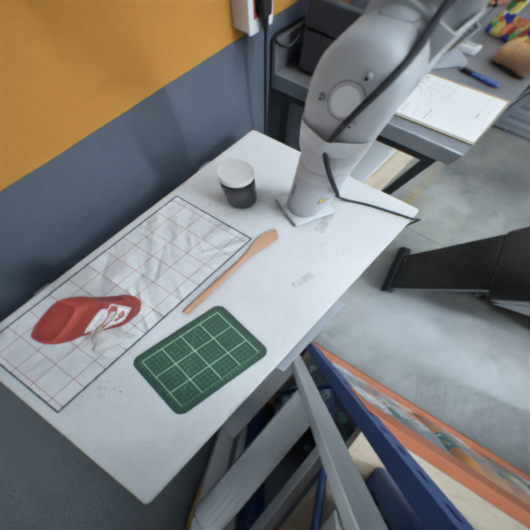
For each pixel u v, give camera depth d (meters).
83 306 0.260
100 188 0.423
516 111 1.455
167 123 0.423
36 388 0.374
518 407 1.087
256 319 0.406
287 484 0.357
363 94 0.160
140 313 0.392
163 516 0.408
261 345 0.391
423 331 1.188
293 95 0.543
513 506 0.429
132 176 0.457
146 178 0.489
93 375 0.379
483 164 1.492
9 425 0.406
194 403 0.366
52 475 0.375
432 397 1.100
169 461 0.346
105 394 0.372
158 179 0.519
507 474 0.807
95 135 0.345
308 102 0.195
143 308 0.396
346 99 0.169
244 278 0.428
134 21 0.278
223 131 0.559
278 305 0.414
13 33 0.219
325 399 0.680
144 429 0.358
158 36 0.308
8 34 0.217
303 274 0.430
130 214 0.539
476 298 1.238
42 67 0.250
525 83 0.507
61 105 0.288
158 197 0.568
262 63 0.484
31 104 0.267
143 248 0.445
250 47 0.431
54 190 0.363
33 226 0.383
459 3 0.136
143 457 0.347
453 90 0.496
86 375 0.379
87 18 0.247
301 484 0.344
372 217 0.465
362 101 0.166
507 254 0.668
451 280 0.815
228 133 0.579
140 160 0.442
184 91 0.399
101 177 0.407
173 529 0.398
